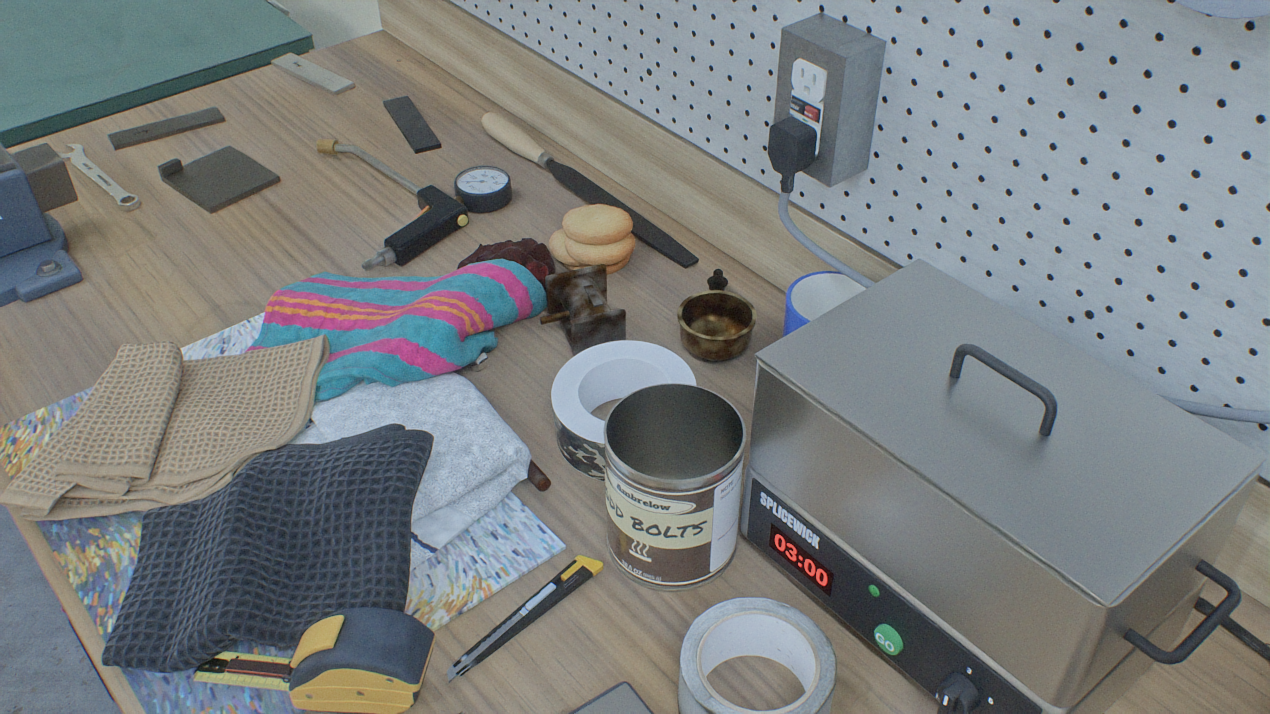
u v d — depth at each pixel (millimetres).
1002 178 866
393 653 738
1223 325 774
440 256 1185
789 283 1126
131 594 830
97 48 1577
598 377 986
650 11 1109
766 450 808
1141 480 684
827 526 789
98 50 1573
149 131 1366
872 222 995
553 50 1275
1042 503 670
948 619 727
